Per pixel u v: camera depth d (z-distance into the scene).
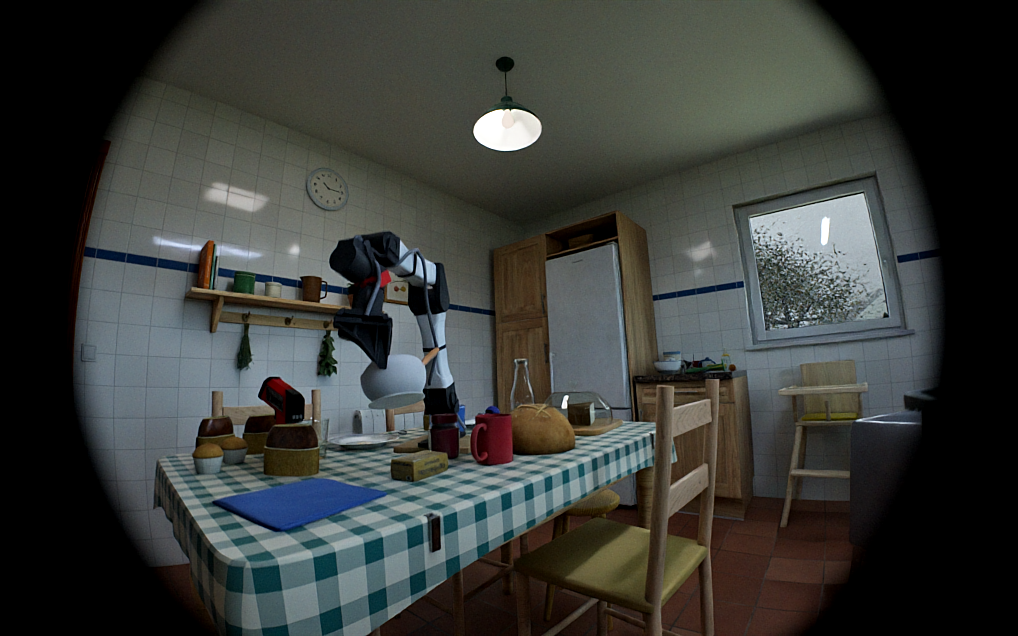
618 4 1.597
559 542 1.058
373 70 1.953
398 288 2.875
